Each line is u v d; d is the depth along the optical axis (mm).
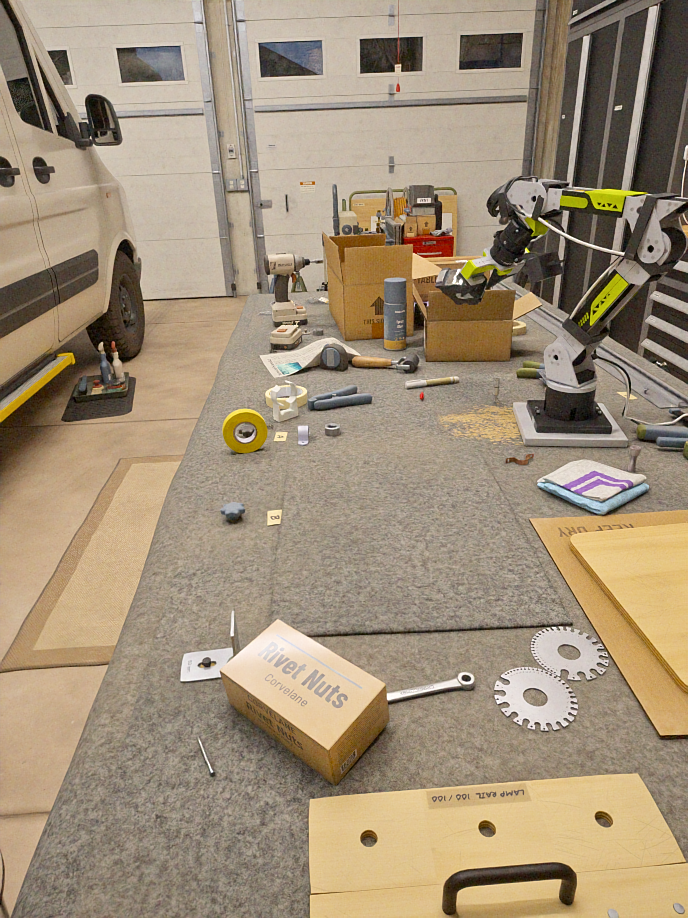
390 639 734
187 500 1051
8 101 2883
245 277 6572
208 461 1187
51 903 482
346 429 1301
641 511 968
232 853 514
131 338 4549
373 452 1196
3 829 1368
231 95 5827
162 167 6006
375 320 1901
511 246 1217
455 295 1378
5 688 1740
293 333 1879
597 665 685
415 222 4048
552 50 5766
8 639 1921
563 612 757
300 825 533
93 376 4145
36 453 3166
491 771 573
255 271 6541
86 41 5532
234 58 5697
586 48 3722
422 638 733
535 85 5824
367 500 1019
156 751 606
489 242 6444
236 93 5821
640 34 3136
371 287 1855
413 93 5816
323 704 577
